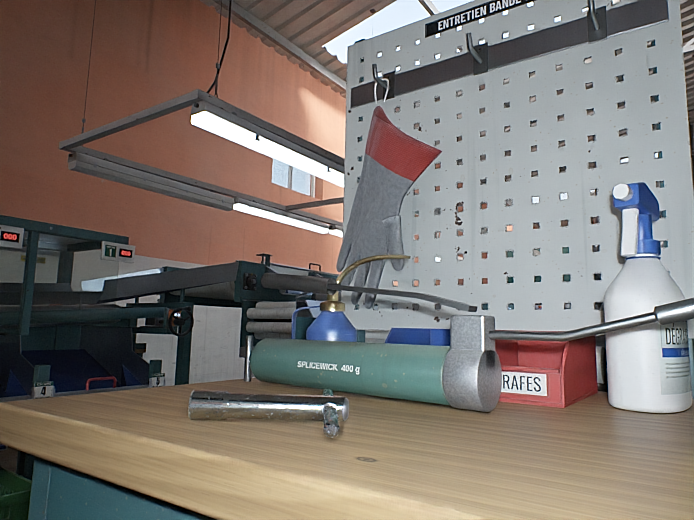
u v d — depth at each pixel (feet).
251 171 20.278
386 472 0.846
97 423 1.199
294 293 9.327
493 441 1.099
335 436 1.023
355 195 2.834
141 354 9.549
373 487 0.765
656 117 2.115
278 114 21.840
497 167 2.484
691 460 0.972
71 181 14.300
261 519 0.849
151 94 16.632
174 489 0.983
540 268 2.307
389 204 2.649
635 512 0.683
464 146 2.599
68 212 14.181
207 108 7.501
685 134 2.047
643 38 2.181
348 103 3.076
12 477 5.359
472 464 0.908
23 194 13.243
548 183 2.334
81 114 14.648
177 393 1.741
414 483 0.789
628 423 1.355
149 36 16.695
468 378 1.437
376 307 4.247
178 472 0.982
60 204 14.012
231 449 0.978
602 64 2.264
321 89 24.578
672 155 2.064
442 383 1.499
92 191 14.790
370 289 1.776
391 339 2.083
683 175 2.034
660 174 2.080
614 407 1.641
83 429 1.191
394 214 2.632
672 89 2.094
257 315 8.550
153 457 1.031
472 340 1.497
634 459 0.970
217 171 18.799
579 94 2.304
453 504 0.698
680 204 2.027
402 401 1.670
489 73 2.571
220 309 18.542
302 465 0.877
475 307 1.570
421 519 0.689
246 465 0.888
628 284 1.619
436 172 2.673
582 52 2.320
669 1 2.141
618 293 1.620
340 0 19.544
